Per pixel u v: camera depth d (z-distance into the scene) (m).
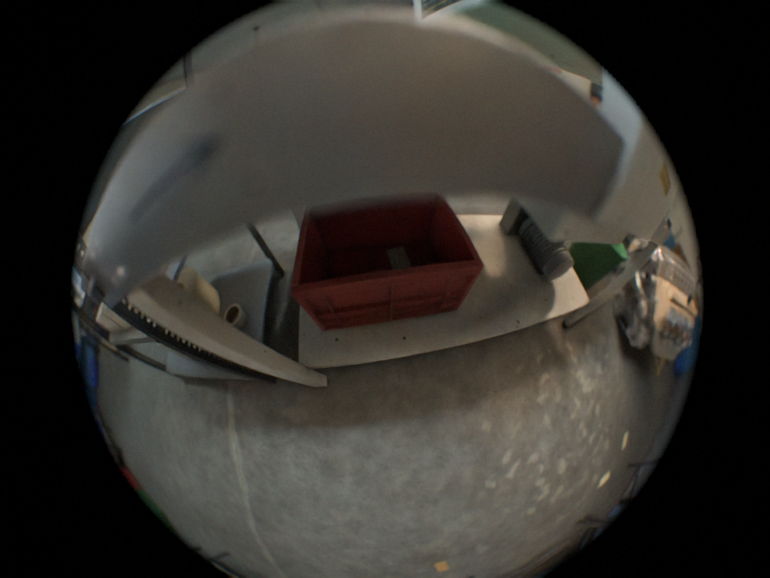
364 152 0.062
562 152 0.055
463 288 0.468
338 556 0.273
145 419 0.393
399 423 0.609
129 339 0.176
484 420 0.592
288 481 0.472
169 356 0.567
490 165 0.070
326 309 0.463
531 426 0.549
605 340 0.677
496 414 0.598
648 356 0.508
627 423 0.351
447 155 0.066
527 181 0.076
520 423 0.565
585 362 0.641
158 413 0.470
